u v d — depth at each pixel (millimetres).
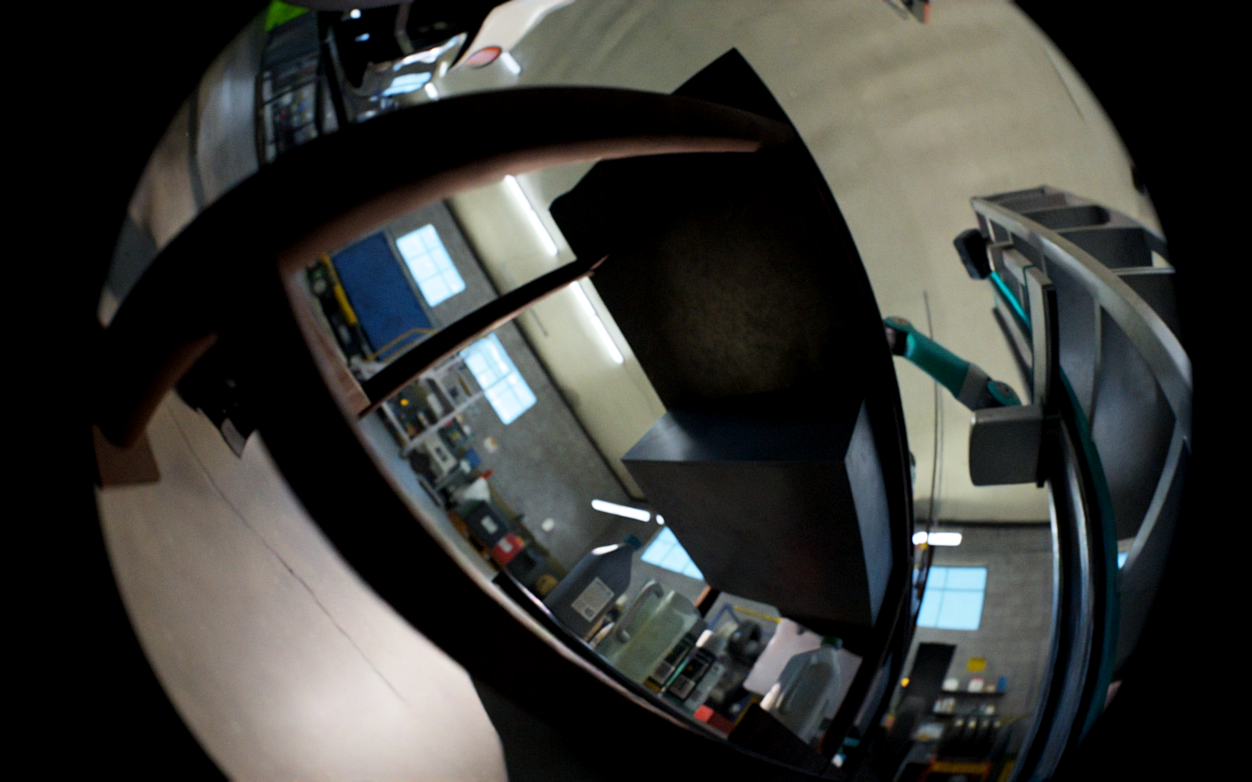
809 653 486
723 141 283
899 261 3257
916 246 2975
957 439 3799
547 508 9826
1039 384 328
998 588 2806
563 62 4014
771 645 1347
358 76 628
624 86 3911
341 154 74
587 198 776
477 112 112
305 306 132
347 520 92
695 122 231
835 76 2227
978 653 2311
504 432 9256
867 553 556
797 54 2271
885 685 1048
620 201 728
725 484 696
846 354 615
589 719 140
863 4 1182
